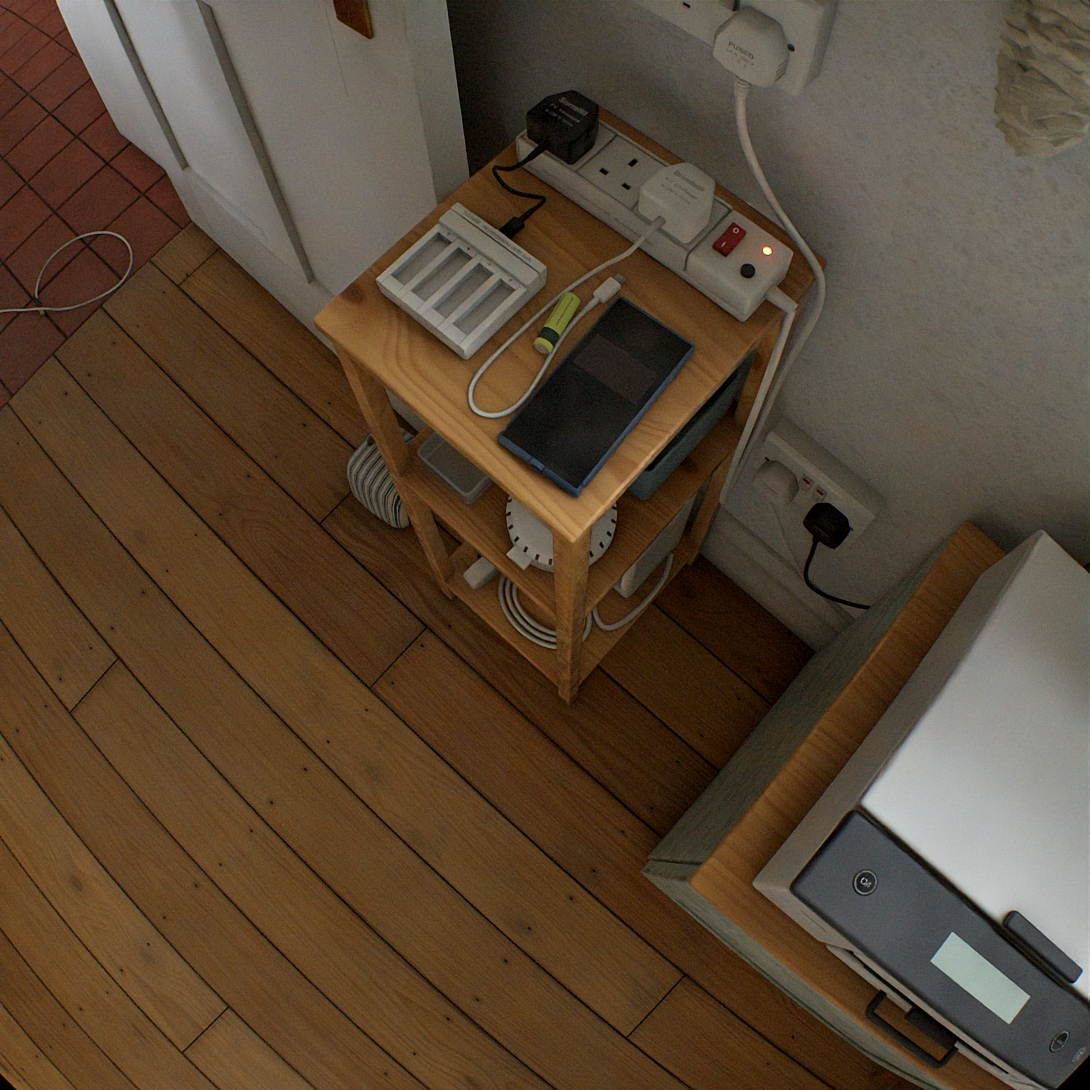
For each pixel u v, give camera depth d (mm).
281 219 1230
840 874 611
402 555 1500
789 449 1010
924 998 579
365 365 709
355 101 767
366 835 1364
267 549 1507
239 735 1413
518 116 941
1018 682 647
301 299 1494
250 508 1530
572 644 1016
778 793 775
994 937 588
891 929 596
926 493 922
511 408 689
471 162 1093
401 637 1458
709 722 1406
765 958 927
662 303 718
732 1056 1244
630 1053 1252
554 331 697
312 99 870
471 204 752
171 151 1422
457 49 914
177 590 1489
